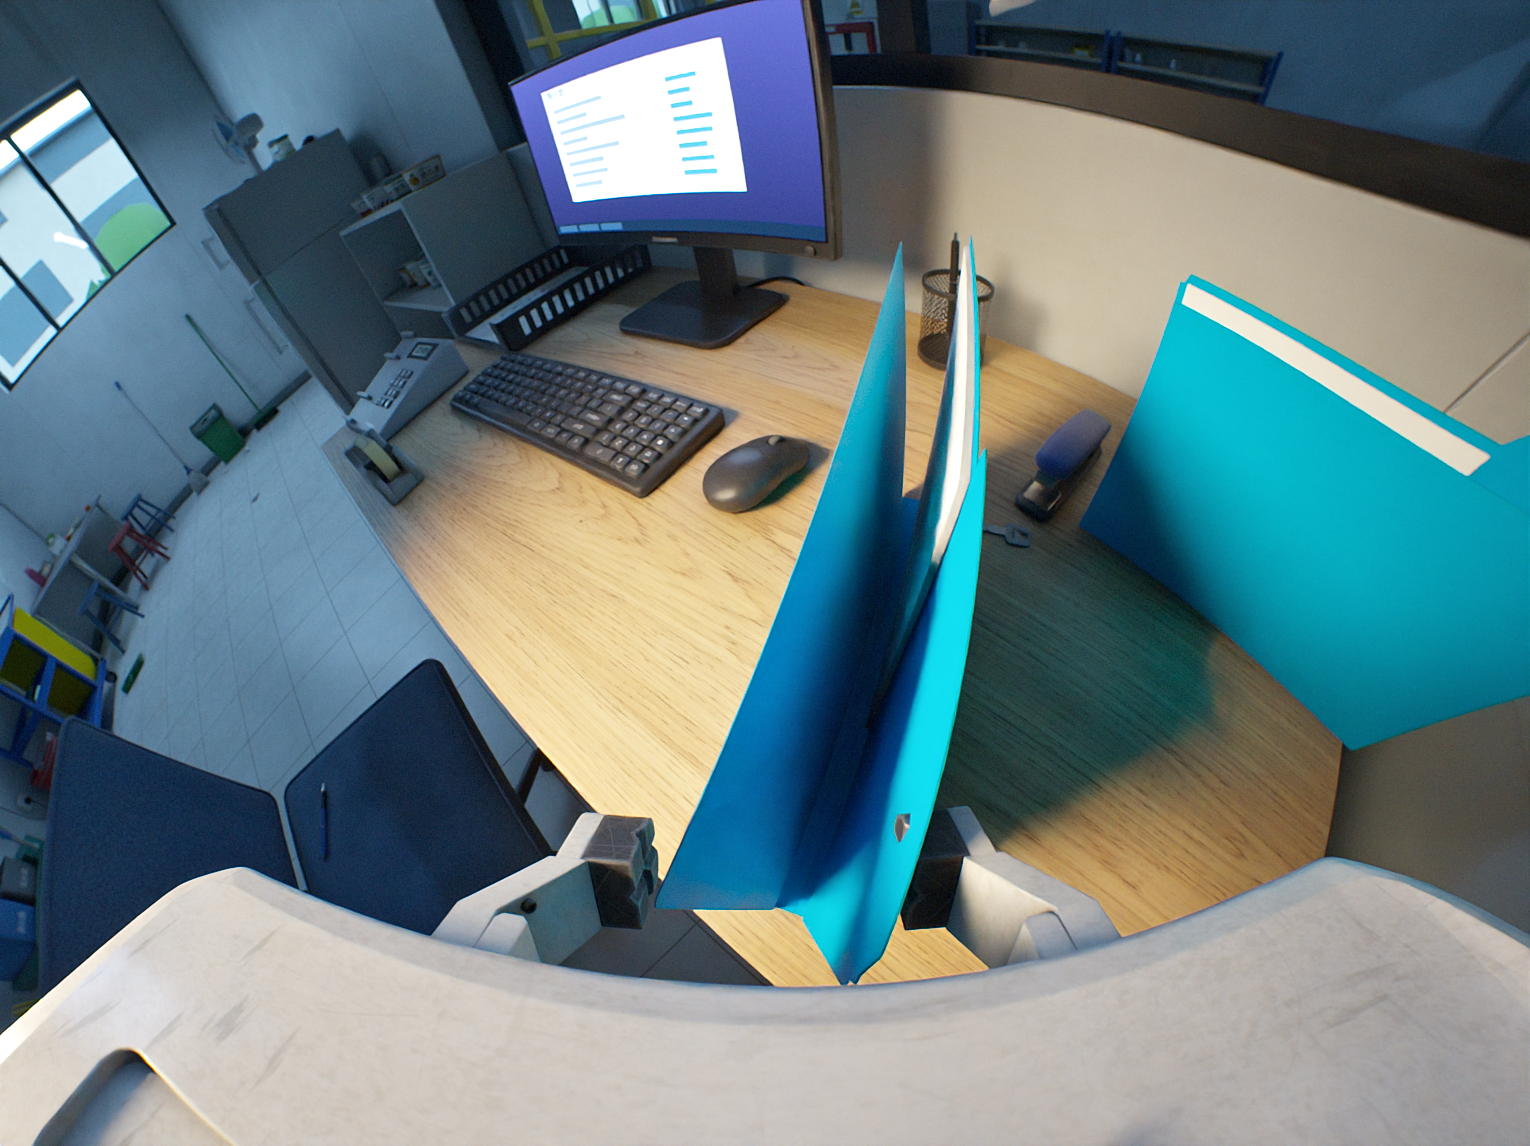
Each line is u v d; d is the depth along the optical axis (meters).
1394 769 0.197
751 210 0.443
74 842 0.292
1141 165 0.237
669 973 0.845
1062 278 0.415
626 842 0.087
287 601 1.833
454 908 0.068
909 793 0.093
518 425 0.587
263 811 0.670
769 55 0.280
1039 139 0.301
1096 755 0.251
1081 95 0.248
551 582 0.446
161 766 0.510
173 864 0.424
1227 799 0.195
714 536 0.428
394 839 0.652
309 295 1.417
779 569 0.394
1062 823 0.238
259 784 1.343
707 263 0.633
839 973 0.083
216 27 0.870
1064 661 0.291
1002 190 0.386
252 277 1.213
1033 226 0.393
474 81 0.728
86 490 2.460
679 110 0.384
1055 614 0.310
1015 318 0.508
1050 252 0.402
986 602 0.332
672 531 0.443
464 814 0.648
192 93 1.450
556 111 0.464
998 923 0.061
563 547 0.467
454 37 0.616
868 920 0.081
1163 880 0.192
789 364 0.545
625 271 0.791
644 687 0.367
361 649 1.539
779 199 0.412
